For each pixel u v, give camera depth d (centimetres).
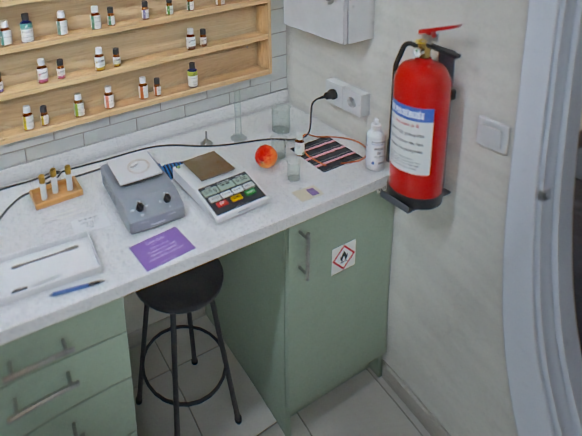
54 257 132.3
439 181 138.7
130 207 141.0
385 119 165.8
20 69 161.9
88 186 163.3
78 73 167.2
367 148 160.5
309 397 167.1
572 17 113.7
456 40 137.6
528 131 122.0
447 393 162.2
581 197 276.4
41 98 166.8
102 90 175.6
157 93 179.1
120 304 126.9
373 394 180.5
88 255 132.3
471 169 139.1
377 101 167.8
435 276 156.3
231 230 138.4
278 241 153.7
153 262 128.7
